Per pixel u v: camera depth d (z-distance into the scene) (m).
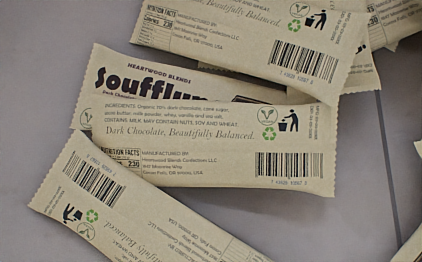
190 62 0.441
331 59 0.378
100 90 0.419
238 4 0.403
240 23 0.400
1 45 0.441
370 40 0.409
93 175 0.392
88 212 0.393
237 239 0.389
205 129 0.388
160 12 0.426
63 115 0.429
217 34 0.406
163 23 0.425
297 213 0.415
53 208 0.400
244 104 0.389
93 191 0.392
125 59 0.420
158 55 0.442
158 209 0.388
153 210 0.388
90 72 0.426
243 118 0.387
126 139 0.396
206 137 0.389
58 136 0.425
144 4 0.440
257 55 0.395
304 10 0.389
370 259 0.408
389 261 0.408
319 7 0.388
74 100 0.432
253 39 0.396
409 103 0.437
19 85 0.433
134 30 0.443
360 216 0.416
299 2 0.393
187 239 0.383
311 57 0.381
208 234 0.384
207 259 0.381
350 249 0.410
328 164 0.388
